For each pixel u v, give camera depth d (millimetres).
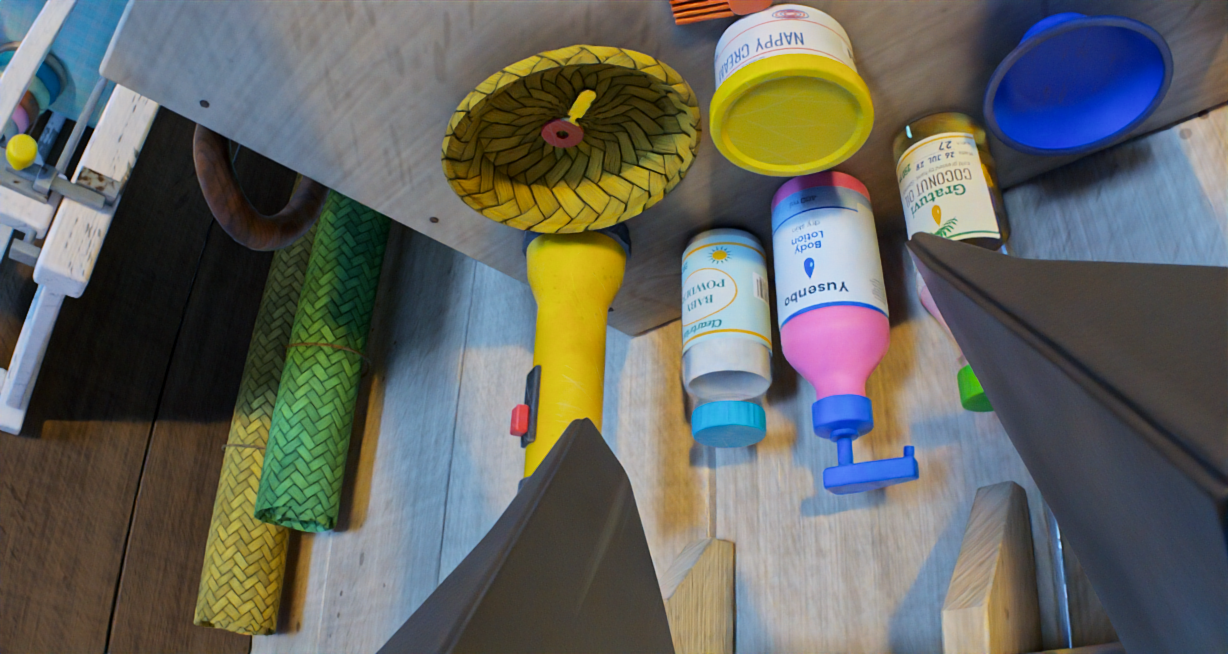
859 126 357
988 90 344
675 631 467
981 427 437
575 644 80
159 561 1024
